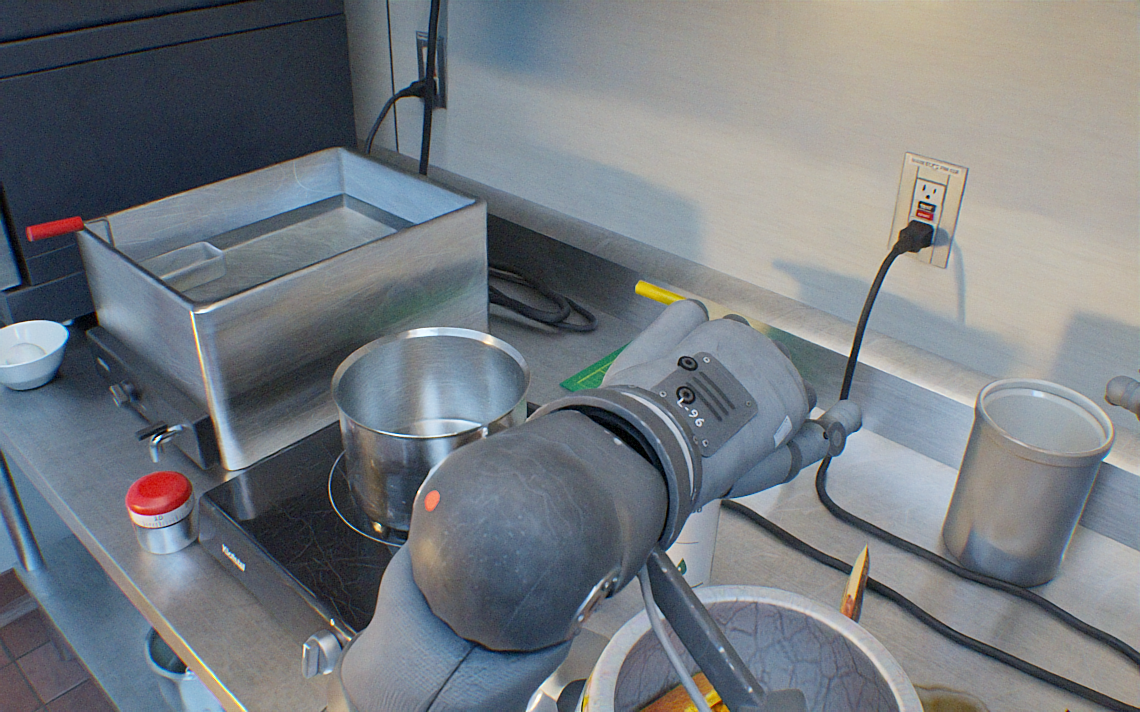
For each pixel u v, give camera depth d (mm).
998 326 964
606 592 270
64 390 1106
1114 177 831
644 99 1178
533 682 265
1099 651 781
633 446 338
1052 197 877
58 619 1577
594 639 781
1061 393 858
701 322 400
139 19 1150
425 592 257
